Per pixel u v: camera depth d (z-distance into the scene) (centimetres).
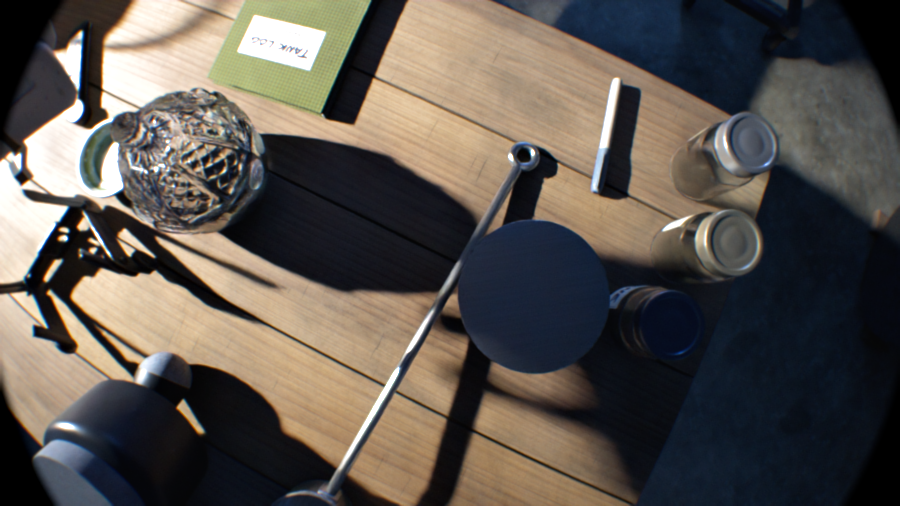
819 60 135.4
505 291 25.7
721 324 126.8
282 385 42.5
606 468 41.3
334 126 45.0
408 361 39.2
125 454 30.3
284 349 42.8
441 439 41.8
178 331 43.1
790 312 126.8
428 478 41.4
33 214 44.7
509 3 138.0
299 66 44.0
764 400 124.3
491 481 41.3
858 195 130.3
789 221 129.7
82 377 42.7
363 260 43.6
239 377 42.6
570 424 41.8
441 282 43.3
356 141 44.8
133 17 47.0
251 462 41.7
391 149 44.7
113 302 43.5
